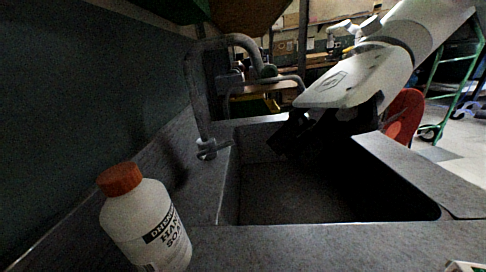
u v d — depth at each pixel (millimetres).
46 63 155
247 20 1076
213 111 811
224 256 201
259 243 209
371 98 161
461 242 179
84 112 186
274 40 2837
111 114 221
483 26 171
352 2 2527
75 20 186
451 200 223
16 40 136
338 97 165
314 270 175
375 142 371
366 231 203
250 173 618
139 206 140
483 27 172
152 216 145
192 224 248
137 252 148
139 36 297
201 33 664
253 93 767
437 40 179
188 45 548
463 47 2207
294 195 494
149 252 152
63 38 172
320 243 199
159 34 367
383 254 179
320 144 178
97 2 217
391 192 297
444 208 215
